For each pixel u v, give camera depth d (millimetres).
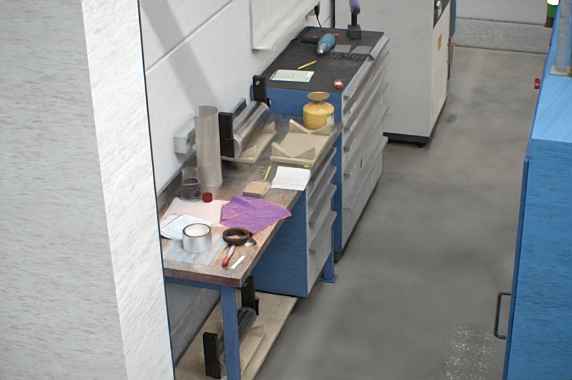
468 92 7649
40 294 2898
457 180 6348
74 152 2628
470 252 5567
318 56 5523
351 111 5284
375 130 5766
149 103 4026
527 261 2806
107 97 2614
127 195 2803
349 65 5385
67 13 2444
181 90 4325
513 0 8253
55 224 2760
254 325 4709
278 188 4356
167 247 3936
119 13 2619
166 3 4062
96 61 2531
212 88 4675
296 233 4745
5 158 2710
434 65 6591
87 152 2615
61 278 2843
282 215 4140
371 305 5138
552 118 2750
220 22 4670
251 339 4577
